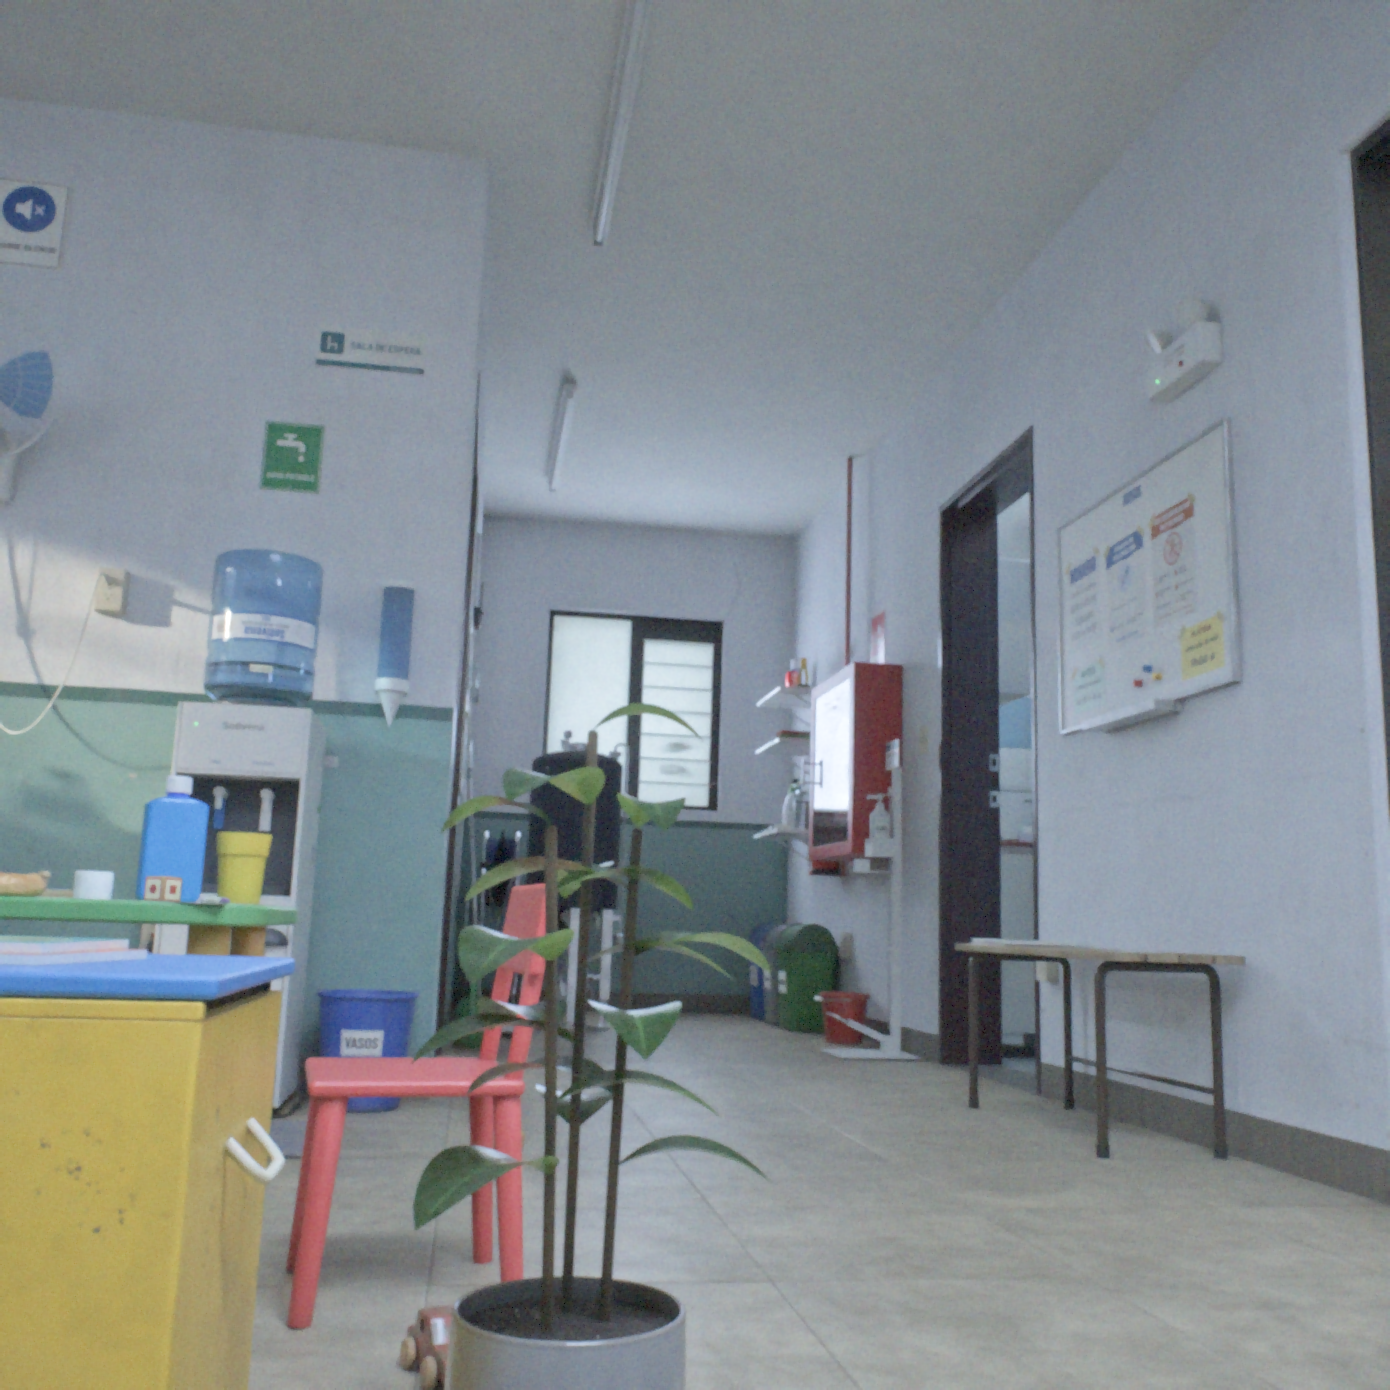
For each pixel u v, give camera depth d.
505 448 6.266
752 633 7.479
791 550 7.602
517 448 6.260
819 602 6.944
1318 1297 1.780
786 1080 4.099
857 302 4.692
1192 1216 2.274
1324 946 2.658
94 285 3.618
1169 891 3.265
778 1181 2.467
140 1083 0.859
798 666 6.982
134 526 3.528
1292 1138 2.723
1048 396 4.175
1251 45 3.126
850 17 3.226
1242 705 3.000
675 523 7.353
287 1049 3.112
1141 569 3.478
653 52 3.380
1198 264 3.309
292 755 3.149
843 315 4.794
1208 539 3.160
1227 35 3.236
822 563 6.931
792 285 4.583
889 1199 2.335
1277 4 3.028
